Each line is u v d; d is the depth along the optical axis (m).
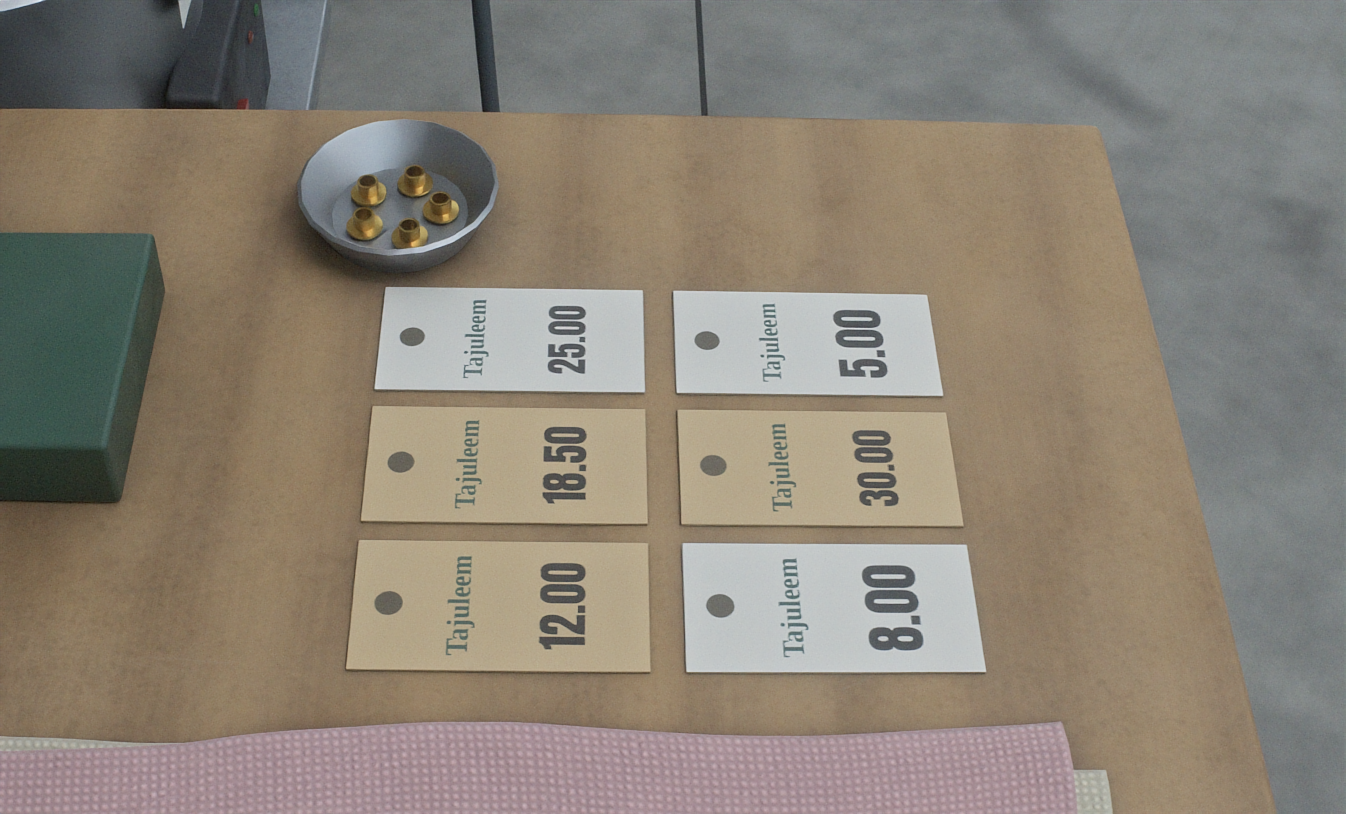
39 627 0.525
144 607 0.532
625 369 0.600
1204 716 0.523
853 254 0.642
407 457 0.572
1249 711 0.525
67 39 0.905
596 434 0.581
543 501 0.563
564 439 0.579
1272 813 0.503
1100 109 2.117
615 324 0.613
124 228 0.635
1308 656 1.627
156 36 0.951
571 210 0.650
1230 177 2.050
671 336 0.612
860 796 0.499
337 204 0.642
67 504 0.555
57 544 0.545
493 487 0.566
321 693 0.516
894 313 0.622
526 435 0.580
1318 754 1.560
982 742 0.511
